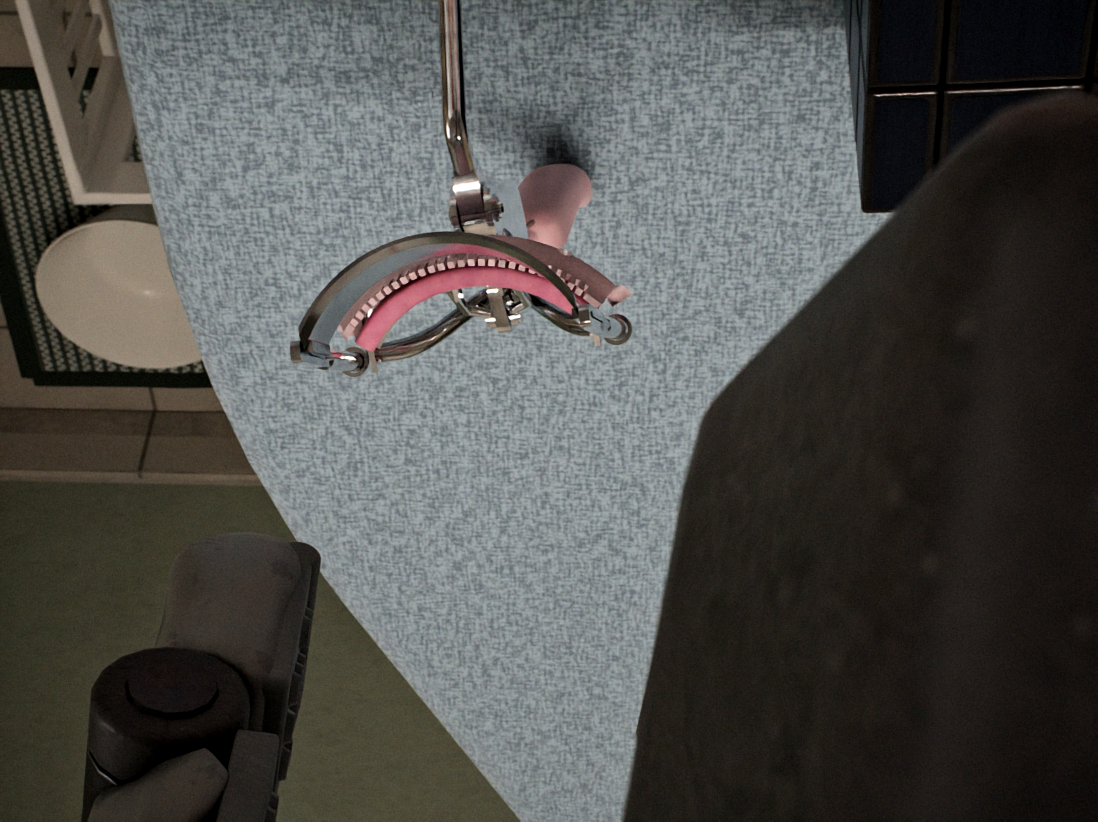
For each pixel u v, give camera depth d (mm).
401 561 443
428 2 338
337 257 380
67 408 1701
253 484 1647
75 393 1687
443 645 463
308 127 358
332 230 375
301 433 415
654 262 377
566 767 495
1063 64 272
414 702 1492
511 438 413
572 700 476
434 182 366
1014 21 267
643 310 386
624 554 437
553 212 318
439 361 398
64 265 1525
